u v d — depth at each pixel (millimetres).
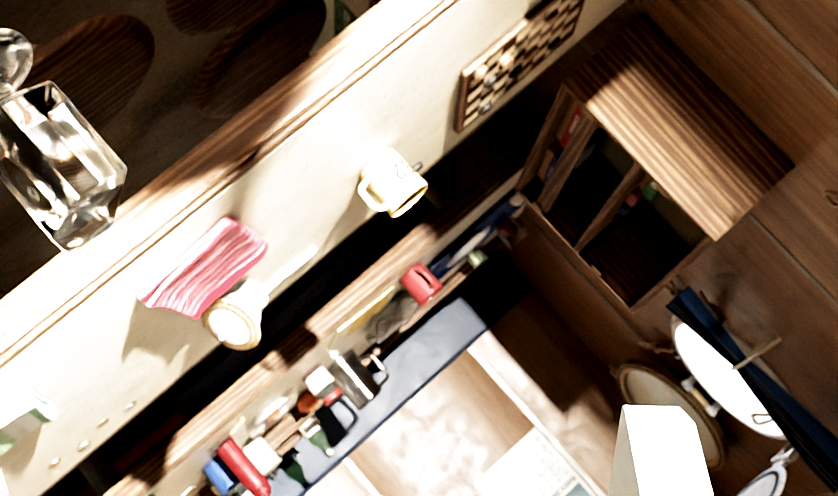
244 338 1897
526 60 2138
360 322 3168
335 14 2764
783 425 3034
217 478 3176
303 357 2988
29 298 1442
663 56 2465
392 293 3223
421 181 1948
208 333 2068
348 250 3988
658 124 2420
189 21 1801
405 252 3046
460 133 2284
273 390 3044
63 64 1627
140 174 3392
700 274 3145
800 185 2455
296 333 2967
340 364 3424
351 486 4176
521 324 4382
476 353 4338
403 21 1580
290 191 1754
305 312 4270
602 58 2454
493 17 1817
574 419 4295
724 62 2374
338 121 1657
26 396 1539
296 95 1540
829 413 3081
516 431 4269
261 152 1530
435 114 2026
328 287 4167
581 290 4000
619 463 151
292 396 3195
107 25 1655
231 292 1963
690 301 3019
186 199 1490
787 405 2962
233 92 2149
